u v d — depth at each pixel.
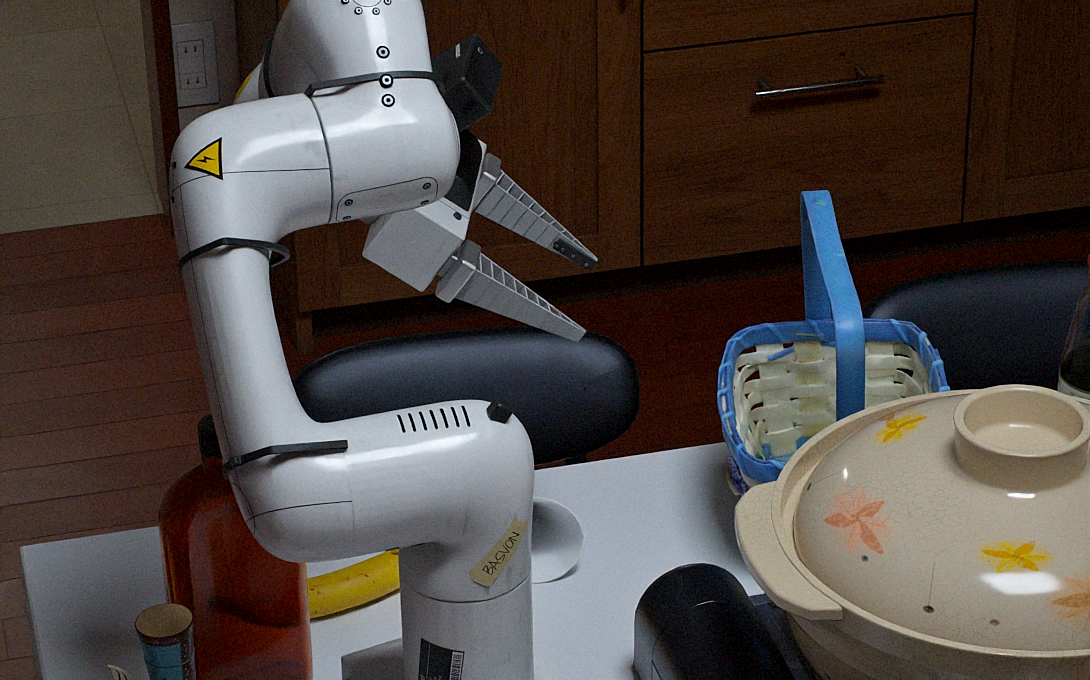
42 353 3.782
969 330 2.493
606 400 2.423
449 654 1.765
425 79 1.758
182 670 1.856
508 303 2.001
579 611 2.058
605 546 2.127
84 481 3.517
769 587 1.759
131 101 4.434
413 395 2.411
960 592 1.718
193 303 1.719
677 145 3.730
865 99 3.765
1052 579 1.715
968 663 1.701
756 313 3.845
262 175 1.716
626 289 3.887
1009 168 3.881
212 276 1.701
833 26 3.702
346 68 1.750
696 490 2.190
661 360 3.744
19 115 4.398
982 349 2.494
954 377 2.490
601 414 2.423
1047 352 2.502
